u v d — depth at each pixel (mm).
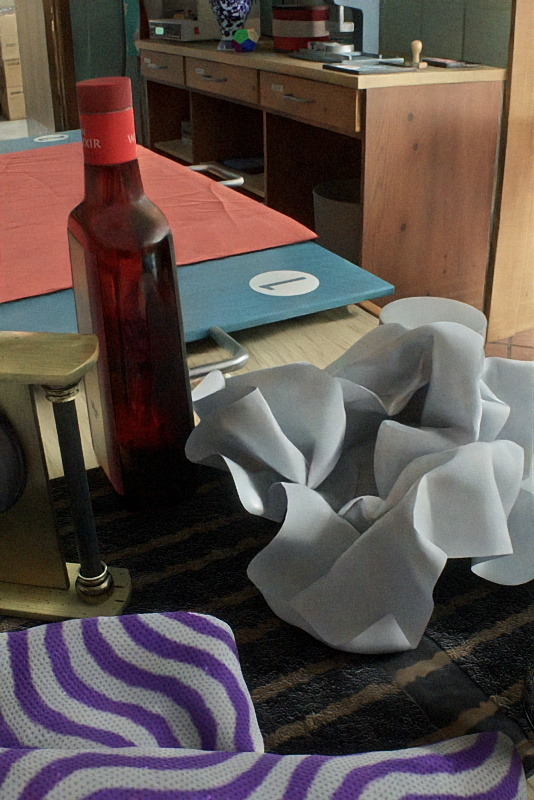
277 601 281
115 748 206
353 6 2236
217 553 324
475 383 316
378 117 2044
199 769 198
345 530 294
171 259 301
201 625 252
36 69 4796
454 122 2163
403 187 2178
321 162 2666
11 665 240
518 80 2170
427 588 256
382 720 249
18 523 286
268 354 491
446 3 2301
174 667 243
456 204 2293
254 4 3016
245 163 3020
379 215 2182
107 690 242
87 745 225
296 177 2647
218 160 3054
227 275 552
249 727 232
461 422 327
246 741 227
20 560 295
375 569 268
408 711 252
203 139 3067
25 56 5048
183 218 658
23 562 295
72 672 243
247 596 302
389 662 271
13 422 264
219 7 2593
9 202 728
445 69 2123
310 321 532
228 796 192
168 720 236
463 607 293
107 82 276
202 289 530
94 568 289
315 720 250
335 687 262
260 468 350
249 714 236
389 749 239
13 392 258
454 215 2307
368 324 527
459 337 317
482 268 2452
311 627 270
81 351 250
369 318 535
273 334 516
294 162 2618
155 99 3400
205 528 339
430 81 2063
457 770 205
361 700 257
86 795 188
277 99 2366
